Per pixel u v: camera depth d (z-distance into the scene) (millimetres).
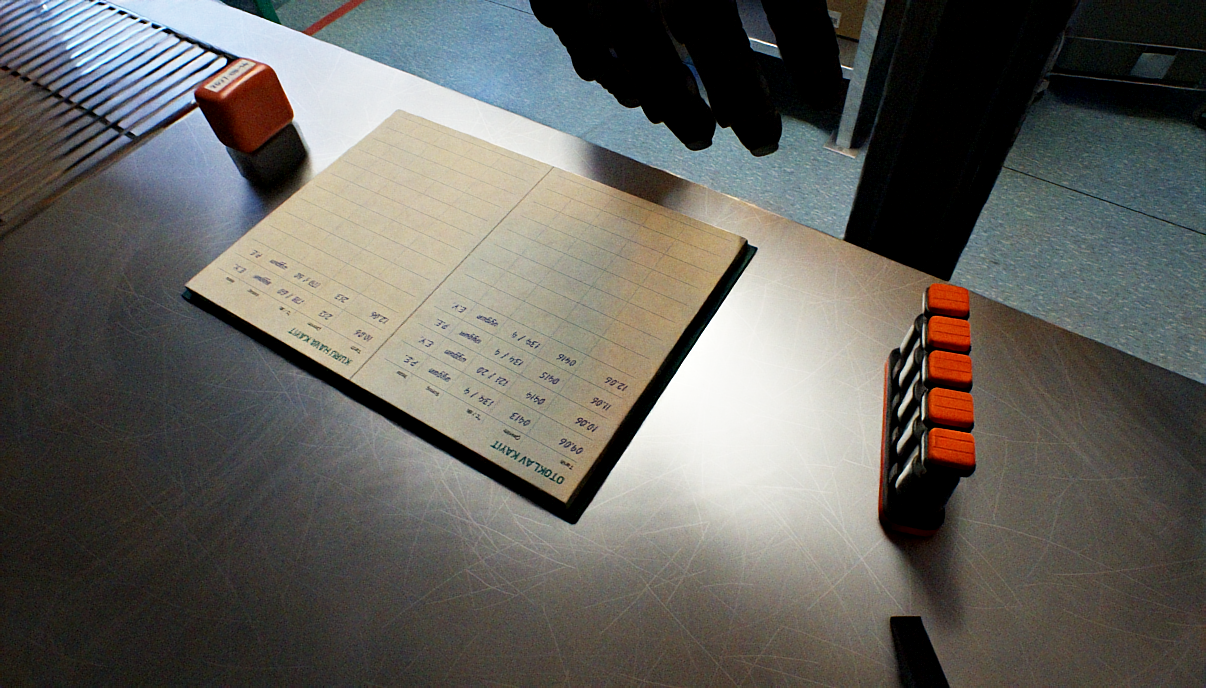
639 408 404
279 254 477
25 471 401
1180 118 1904
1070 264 1621
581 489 375
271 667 333
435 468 390
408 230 484
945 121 851
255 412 417
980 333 425
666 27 468
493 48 2256
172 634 344
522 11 2382
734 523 364
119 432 414
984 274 1616
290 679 329
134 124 505
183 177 548
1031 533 352
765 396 407
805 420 397
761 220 489
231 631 344
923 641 316
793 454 385
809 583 344
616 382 404
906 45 811
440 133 545
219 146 568
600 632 336
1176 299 1548
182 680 331
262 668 333
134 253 501
